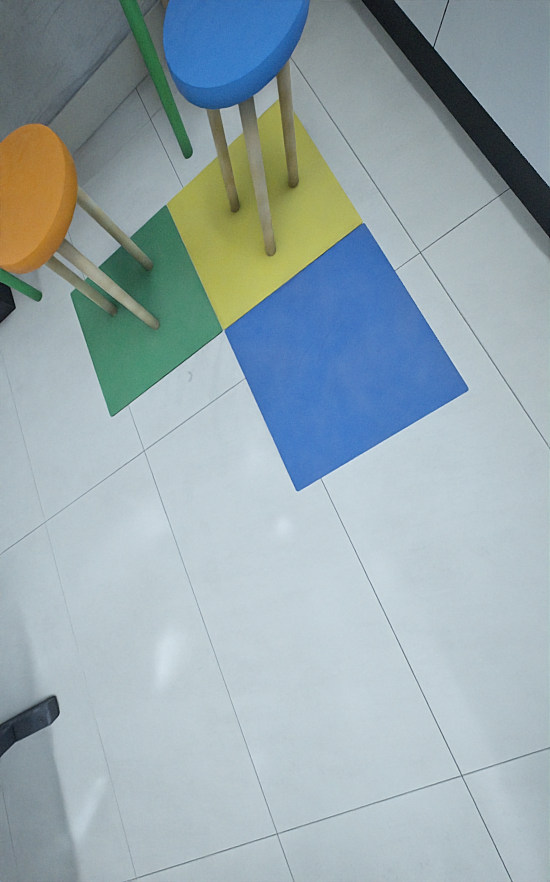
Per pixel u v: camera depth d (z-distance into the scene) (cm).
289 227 57.8
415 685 45.7
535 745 40.9
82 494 68.5
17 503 74.5
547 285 45.2
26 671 68.9
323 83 59.4
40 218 36.7
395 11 52.8
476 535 45.1
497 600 43.6
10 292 81.7
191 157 67.7
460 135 50.8
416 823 44.1
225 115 65.9
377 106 55.7
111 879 57.9
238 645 54.5
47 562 69.9
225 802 52.7
